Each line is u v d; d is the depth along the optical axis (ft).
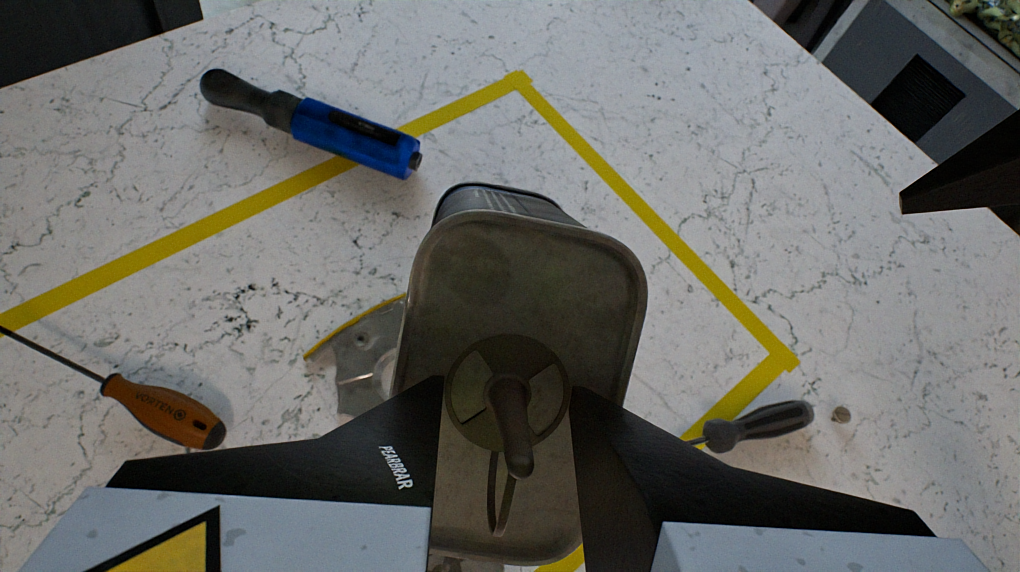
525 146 2.343
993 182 0.477
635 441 0.354
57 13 3.386
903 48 5.104
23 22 3.264
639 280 0.438
